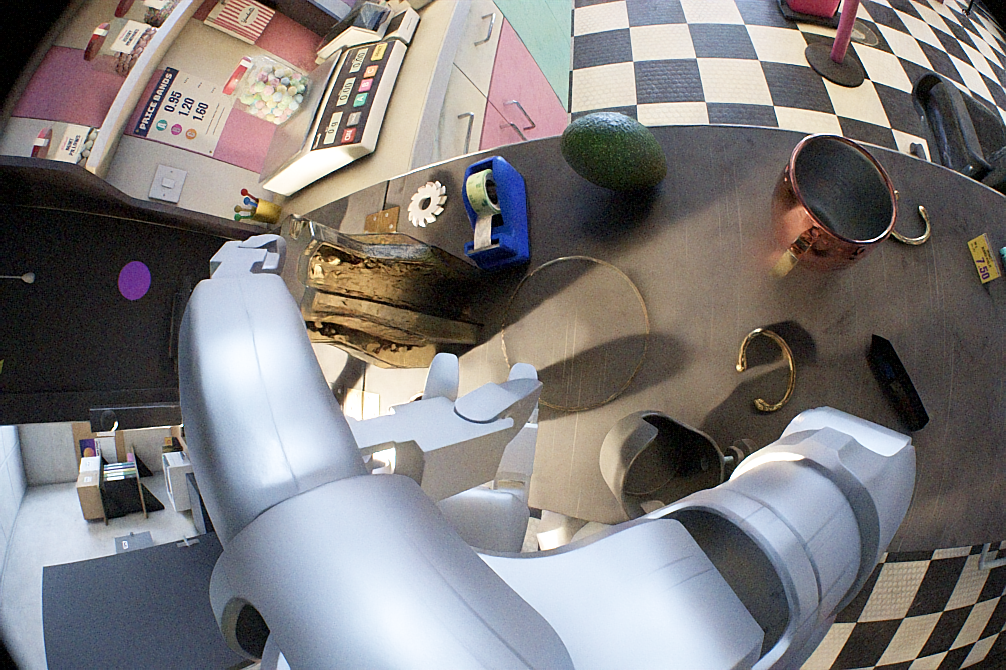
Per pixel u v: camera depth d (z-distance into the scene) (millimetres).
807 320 233
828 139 143
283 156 514
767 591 64
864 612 743
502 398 126
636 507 256
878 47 542
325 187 601
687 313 281
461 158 383
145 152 357
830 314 223
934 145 333
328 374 494
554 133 1087
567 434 329
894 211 125
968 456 141
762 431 252
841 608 62
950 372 159
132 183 356
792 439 93
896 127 636
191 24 275
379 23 451
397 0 566
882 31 480
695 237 275
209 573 1072
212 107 471
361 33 448
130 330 442
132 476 1416
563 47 1096
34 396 194
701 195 269
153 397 503
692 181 272
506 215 316
